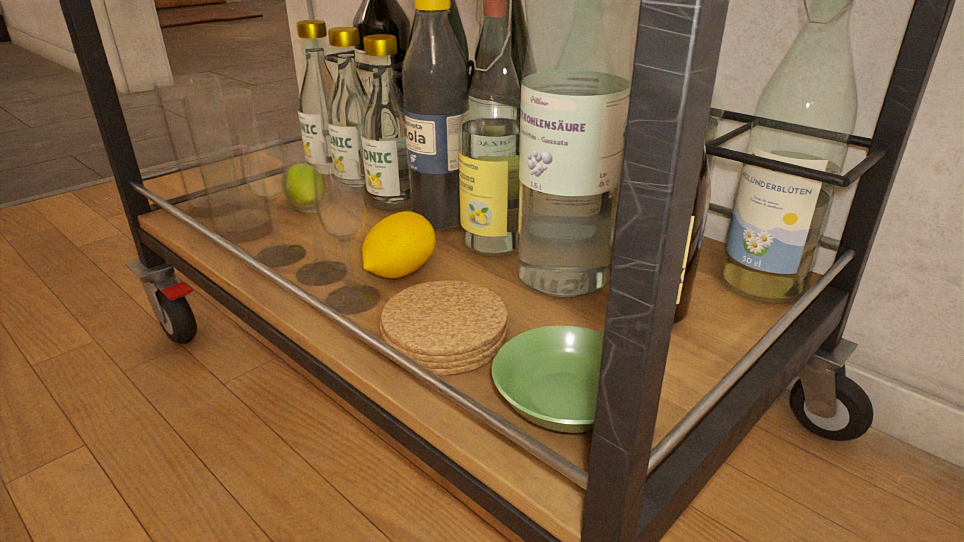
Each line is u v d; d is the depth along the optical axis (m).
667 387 0.457
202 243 0.656
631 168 0.233
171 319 0.752
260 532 0.551
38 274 0.942
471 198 0.602
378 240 0.558
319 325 0.526
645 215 0.236
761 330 0.518
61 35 2.121
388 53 0.652
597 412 0.294
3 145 1.458
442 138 0.626
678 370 0.474
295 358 0.534
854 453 0.629
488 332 0.475
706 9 0.199
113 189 1.228
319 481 0.600
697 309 0.546
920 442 0.629
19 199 1.183
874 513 0.567
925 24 0.464
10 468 0.615
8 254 0.997
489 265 0.614
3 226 1.085
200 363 0.756
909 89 0.485
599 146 0.491
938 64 0.521
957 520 0.561
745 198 0.530
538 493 0.374
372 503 0.577
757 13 0.602
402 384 0.460
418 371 0.412
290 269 0.608
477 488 0.401
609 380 0.281
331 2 1.048
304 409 0.686
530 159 0.513
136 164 0.699
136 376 0.736
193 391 0.712
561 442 0.410
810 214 0.506
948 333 0.588
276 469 0.613
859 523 0.558
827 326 0.548
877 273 0.611
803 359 0.520
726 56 0.636
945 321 0.586
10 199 1.186
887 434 0.650
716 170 0.687
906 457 0.625
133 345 0.788
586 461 0.396
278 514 0.567
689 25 0.199
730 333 0.515
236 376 0.735
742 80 0.633
